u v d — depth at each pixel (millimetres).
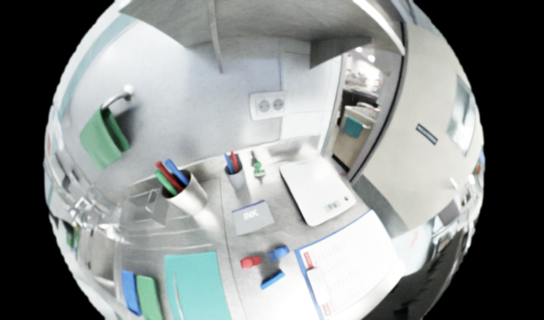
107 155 135
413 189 490
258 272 203
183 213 320
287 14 78
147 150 266
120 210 275
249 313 124
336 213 276
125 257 144
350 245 215
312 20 85
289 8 62
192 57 168
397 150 631
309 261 209
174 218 302
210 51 174
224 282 181
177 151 317
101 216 214
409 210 517
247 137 376
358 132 1077
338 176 397
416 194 454
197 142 325
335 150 1656
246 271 205
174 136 282
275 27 128
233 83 249
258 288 173
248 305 140
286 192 368
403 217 579
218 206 342
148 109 198
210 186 403
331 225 270
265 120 354
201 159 372
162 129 252
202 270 196
